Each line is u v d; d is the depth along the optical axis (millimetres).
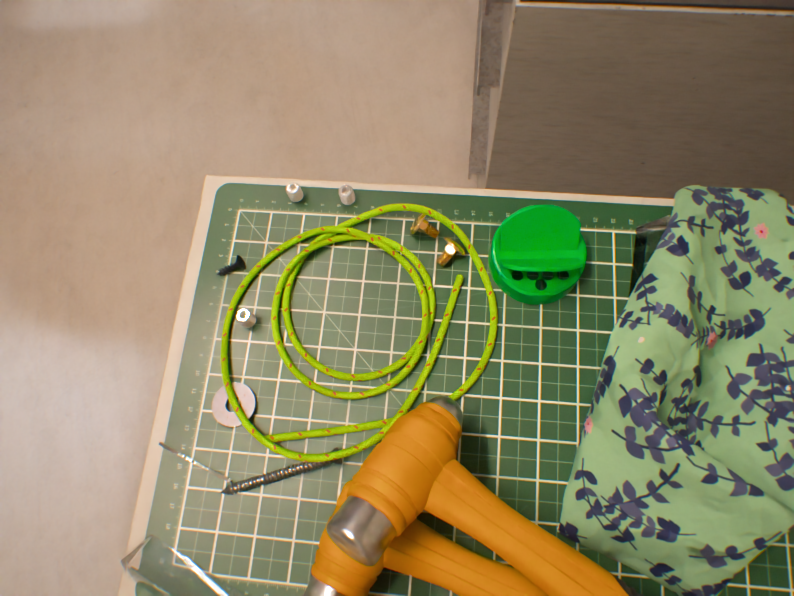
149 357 1185
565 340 393
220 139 1336
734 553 309
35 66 1437
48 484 1118
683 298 342
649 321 339
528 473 368
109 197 1307
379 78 1360
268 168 1304
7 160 1356
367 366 396
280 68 1387
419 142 1301
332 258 422
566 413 378
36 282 1253
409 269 410
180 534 369
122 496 1103
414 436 311
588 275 406
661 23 518
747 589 340
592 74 590
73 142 1359
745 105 612
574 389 382
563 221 381
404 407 377
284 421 388
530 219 382
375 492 294
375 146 1304
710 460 300
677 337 335
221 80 1387
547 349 392
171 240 1264
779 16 497
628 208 419
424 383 390
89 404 1162
